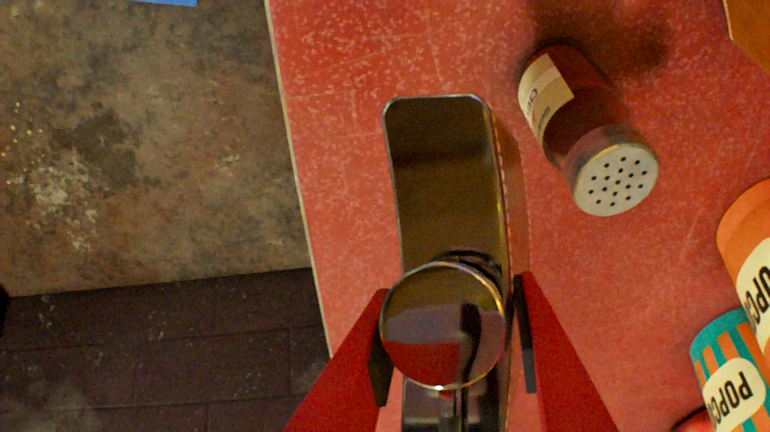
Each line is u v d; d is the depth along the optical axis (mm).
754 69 347
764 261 381
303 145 353
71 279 1692
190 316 1645
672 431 689
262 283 1721
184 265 1702
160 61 1280
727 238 426
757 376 467
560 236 428
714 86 353
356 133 352
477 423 127
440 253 127
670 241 447
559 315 491
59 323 1638
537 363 98
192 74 1313
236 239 1657
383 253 420
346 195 382
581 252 442
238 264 1722
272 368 1516
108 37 1223
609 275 464
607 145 256
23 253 1603
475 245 125
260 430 1391
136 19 1207
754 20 278
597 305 489
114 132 1384
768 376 460
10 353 1561
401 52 320
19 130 1340
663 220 430
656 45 331
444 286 112
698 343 538
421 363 113
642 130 372
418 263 128
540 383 92
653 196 412
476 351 111
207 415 1423
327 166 365
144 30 1226
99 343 1585
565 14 313
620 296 485
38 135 1358
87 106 1327
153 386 1484
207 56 1289
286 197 1579
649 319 513
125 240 1615
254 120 1413
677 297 497
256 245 1680
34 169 1421
